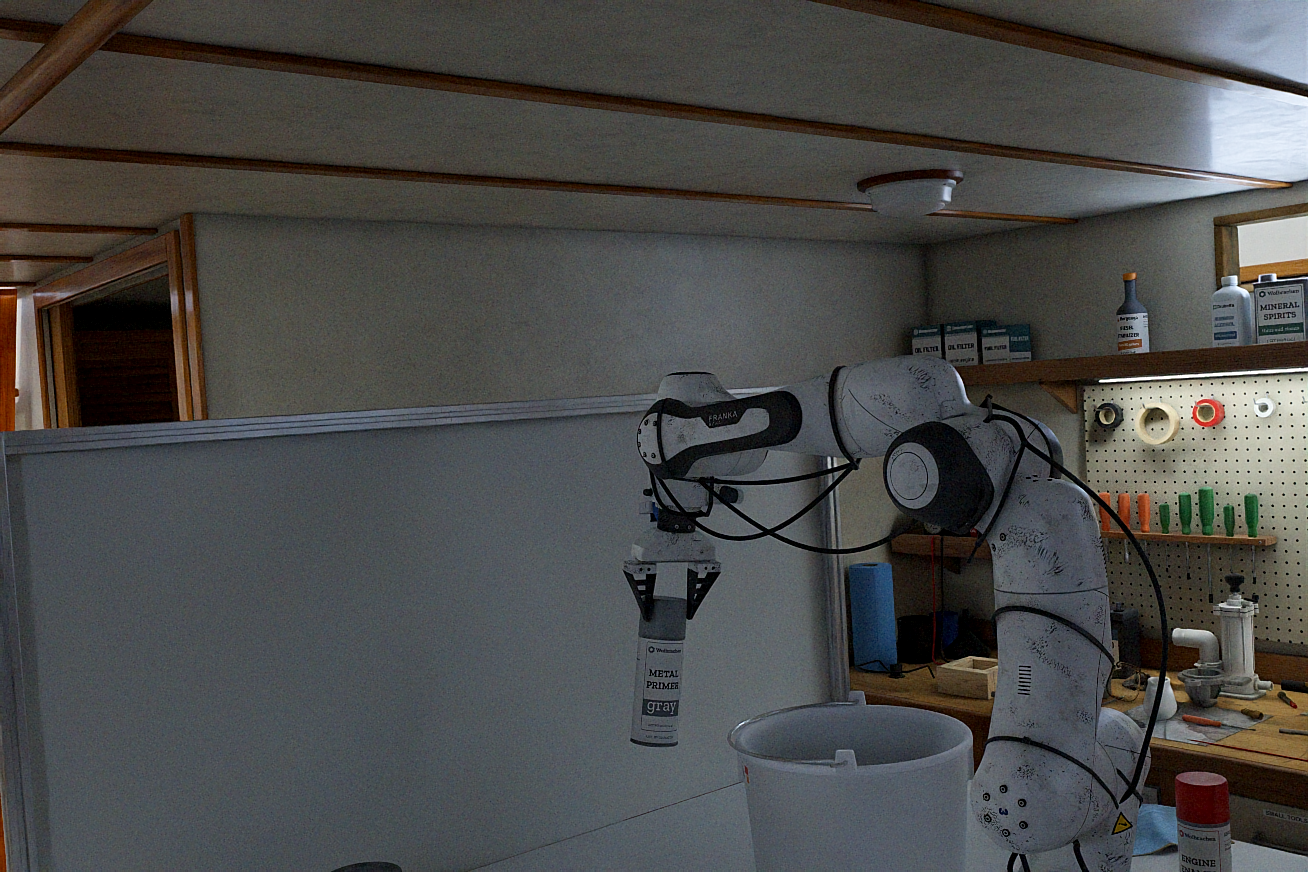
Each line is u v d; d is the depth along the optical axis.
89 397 3.613
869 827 1.539
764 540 2.479
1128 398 3.105
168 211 2.252
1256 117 2.022
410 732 1.991
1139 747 1.305
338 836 1.914
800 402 1.446
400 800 1.979
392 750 1.972
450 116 1.667
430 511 2.018
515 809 2.112
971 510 1.265
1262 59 1.636
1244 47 1.568
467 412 2.036
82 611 1.689
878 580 3.241
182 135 1.678
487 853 2.077
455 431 2.049
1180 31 1.474
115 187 2.003
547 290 2.771
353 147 1.819
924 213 2.409
